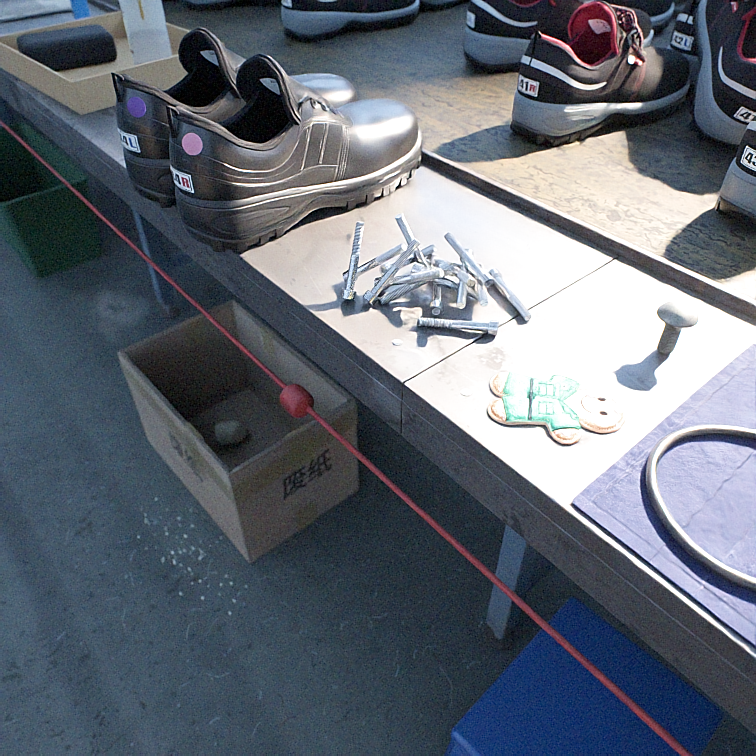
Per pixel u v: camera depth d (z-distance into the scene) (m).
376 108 0.740
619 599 0.422
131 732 1.032
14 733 1.032
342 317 0.579
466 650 1.124
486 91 0.994
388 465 1.429
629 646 0.861
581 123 0.837
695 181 0.768
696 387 0.509
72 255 1.996
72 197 1.894
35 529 1.314
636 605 0.412
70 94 0.930
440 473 1.411
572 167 0.798
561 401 0.491
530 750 0.770
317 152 0.658
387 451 1.459
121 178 0.838
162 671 1.102
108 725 1.040
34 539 1.296
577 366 0.529
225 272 0.703
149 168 0.692
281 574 1.235
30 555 1.270
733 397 0.498
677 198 0.738
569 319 0.575
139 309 1.859
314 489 1.265
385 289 0.602
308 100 0.634
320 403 1.308
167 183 0.703
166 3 1.404
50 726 1.039
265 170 0.627
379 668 1.103
